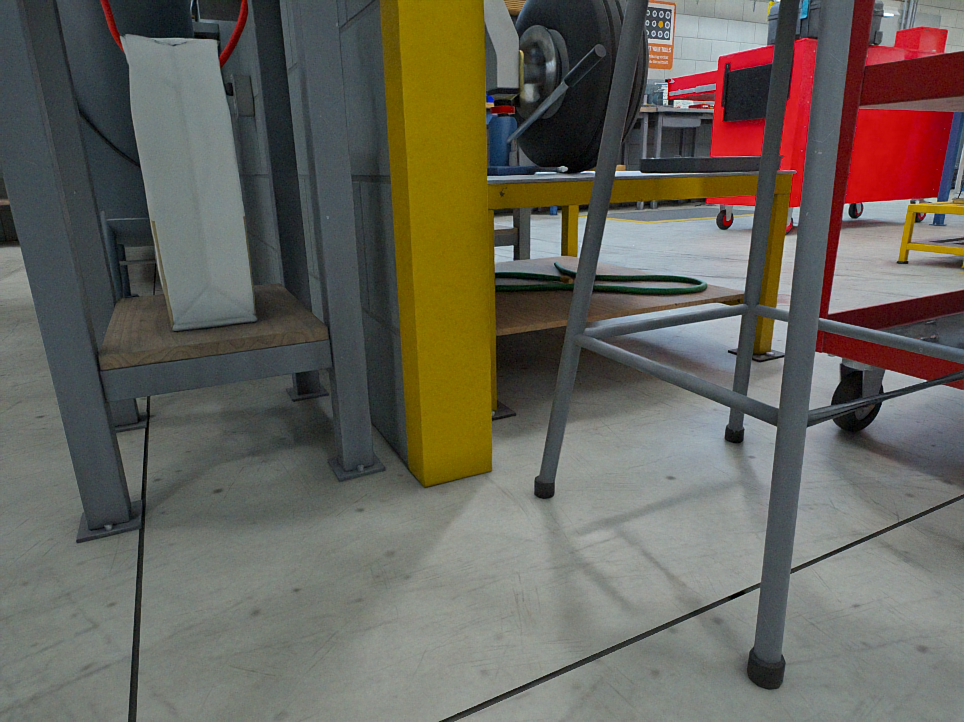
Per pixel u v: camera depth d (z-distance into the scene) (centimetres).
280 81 103.5
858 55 83.5
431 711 49.9
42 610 62.4
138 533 75.5
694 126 587.0
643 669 53.6
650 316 177.1
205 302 81.6
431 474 84.5
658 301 129.8
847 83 85.4
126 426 106.0
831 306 184.7
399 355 86.6
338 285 81.0
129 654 56.5
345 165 77.5
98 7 161.3
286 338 80.4
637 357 64.5
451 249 77.2
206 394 122.2
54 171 64.6
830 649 55.4
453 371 81.9
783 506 49.2
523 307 126.9
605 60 127.3
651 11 596.4
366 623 59.7
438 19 69.3
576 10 129.9
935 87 76.2
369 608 61.8
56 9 89.5
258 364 79.7
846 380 96.6
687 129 652.6
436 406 82.1
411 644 57.0
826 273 92.3
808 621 58.8
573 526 75.1
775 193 126.9
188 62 74.2
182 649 57.0
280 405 115.7
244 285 83.2
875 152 370.4
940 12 785.6
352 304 82.5
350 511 79.4
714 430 101.1
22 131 62.4
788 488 48.9
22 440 102.7
